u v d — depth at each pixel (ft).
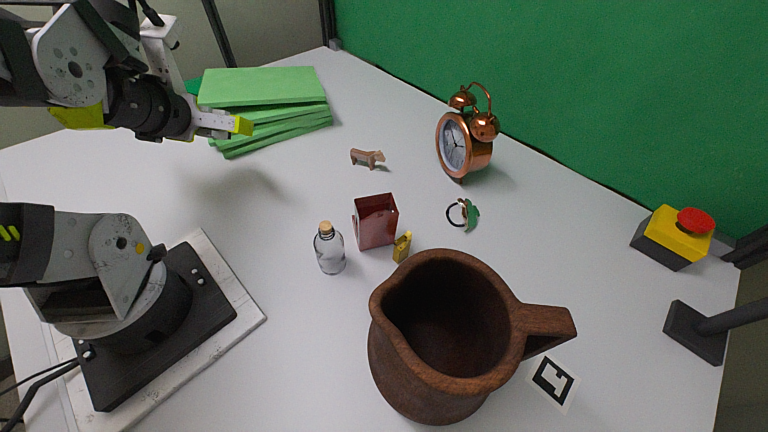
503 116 2.071
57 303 0.842
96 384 0.961
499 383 0.603
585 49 1.542
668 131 1.474
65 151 1.781
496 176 1.827
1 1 0.717
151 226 1.465
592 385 1.106
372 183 1.734
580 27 1.504
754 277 1.905
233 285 1.252
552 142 1.934
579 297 1.333
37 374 0.978
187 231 1.457
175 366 1.048
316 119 1.972
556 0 1.511
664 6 1.261
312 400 1.032
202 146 1.872
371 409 1.024
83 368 0.988
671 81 1.358
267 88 1.867
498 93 2.006
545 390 1.087
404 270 0.736
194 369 1.045
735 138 1.315
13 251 0.603
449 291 0.977
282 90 1.864
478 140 1.505
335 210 1.589
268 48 2.969
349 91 2.399
